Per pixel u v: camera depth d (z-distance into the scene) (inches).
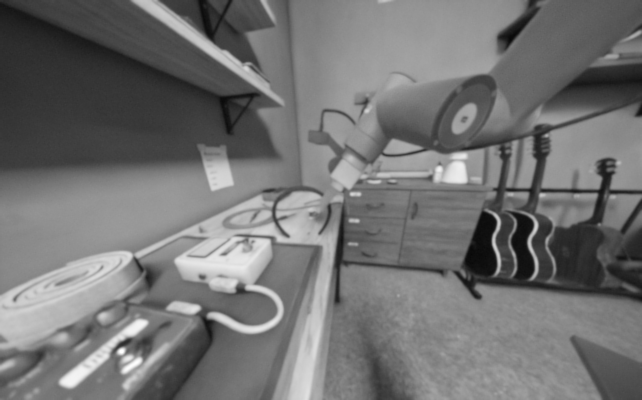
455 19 37.09
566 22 5.21
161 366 3.92
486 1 35.19
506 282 39.12
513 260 37.02
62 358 4.03
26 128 8.61
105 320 4.72
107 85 11.47
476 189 34.57
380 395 24.44
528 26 6.14
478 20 36.46
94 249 11.17
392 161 50.82
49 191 9.38
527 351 29.13
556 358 28.00
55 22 8.98
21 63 8.39
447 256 41.69
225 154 22.62
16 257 8.48
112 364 3.89
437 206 37.61
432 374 26.56
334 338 32.20
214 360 5.08
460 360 28.22
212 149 20.45
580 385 24.68
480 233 43.05
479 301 39.11
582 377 25.54
